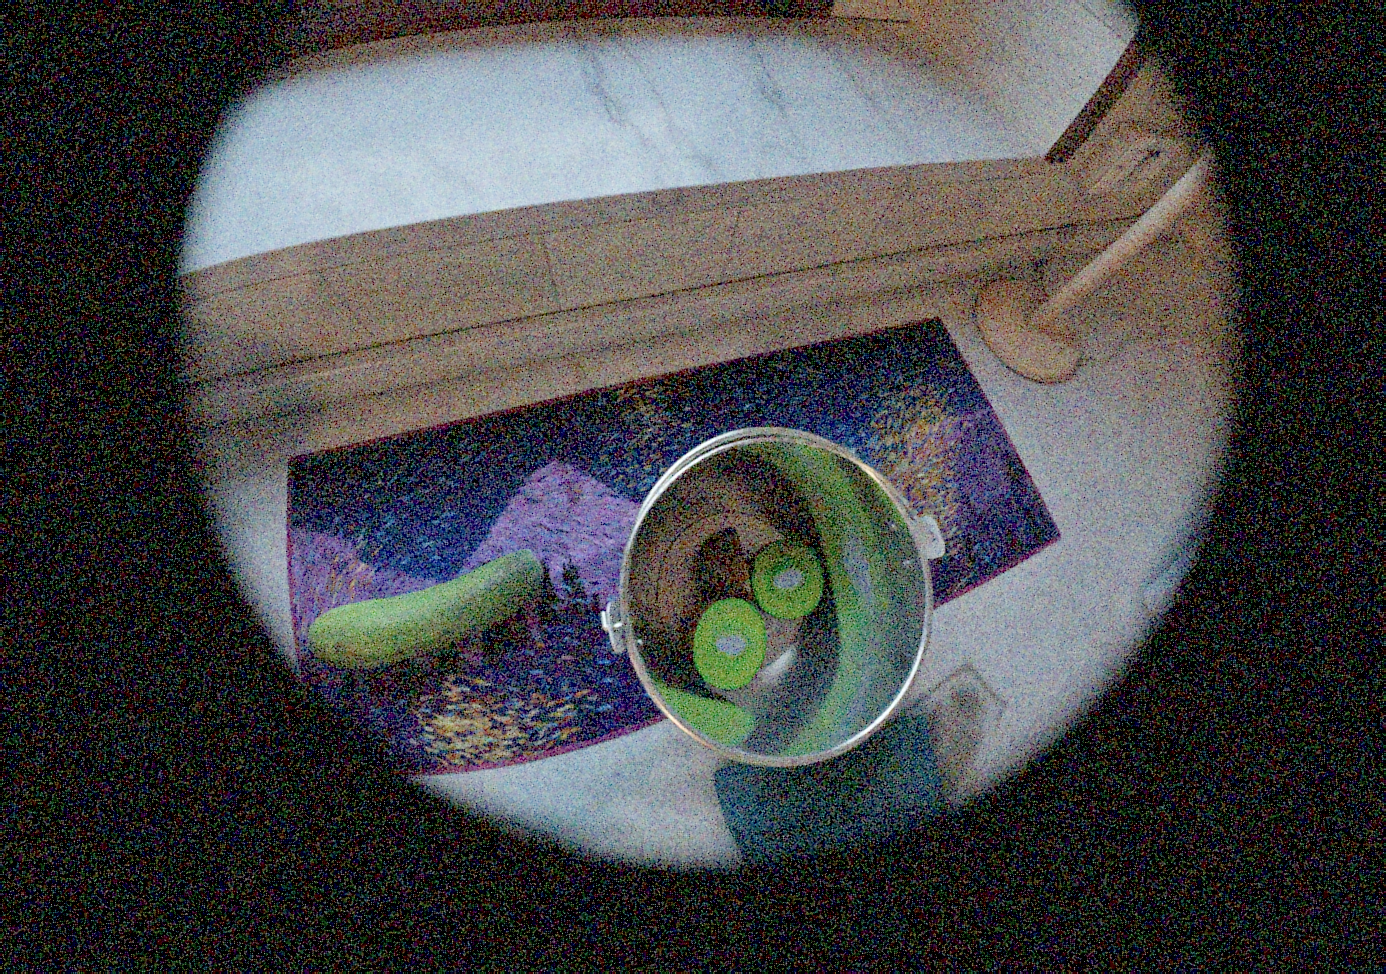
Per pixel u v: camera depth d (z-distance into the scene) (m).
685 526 0.362
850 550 0.304
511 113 0.342
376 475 0.356
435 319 0.362
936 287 0.545
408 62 0.364
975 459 0.437
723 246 0.397
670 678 0.235
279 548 0.314
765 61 0.429
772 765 0.186
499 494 0.364
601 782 0.276
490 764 0.270
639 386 0.428
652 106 0.368
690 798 0.278
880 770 0.282
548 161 0.320
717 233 0.380
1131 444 0.472
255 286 0.271
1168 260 0.661
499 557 0.321
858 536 0.294
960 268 0.536
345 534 0.329
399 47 0.374
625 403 0.418
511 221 0.303
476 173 0.306
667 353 0.451
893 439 0.436
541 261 0.345
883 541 0.272
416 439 0.375
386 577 0.320
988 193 0.450
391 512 0.344
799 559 0.334
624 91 0.374
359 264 0.289
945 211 0.456
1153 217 0.360
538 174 0.313
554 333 0.396
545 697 0.298
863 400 0.453
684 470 0.249
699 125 0.363
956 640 0.352
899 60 0.473
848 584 0.304
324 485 0.344
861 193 0.391
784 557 0.333
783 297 0.465
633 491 0.381
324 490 0.342
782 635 0.337
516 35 0.401
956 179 0.414
